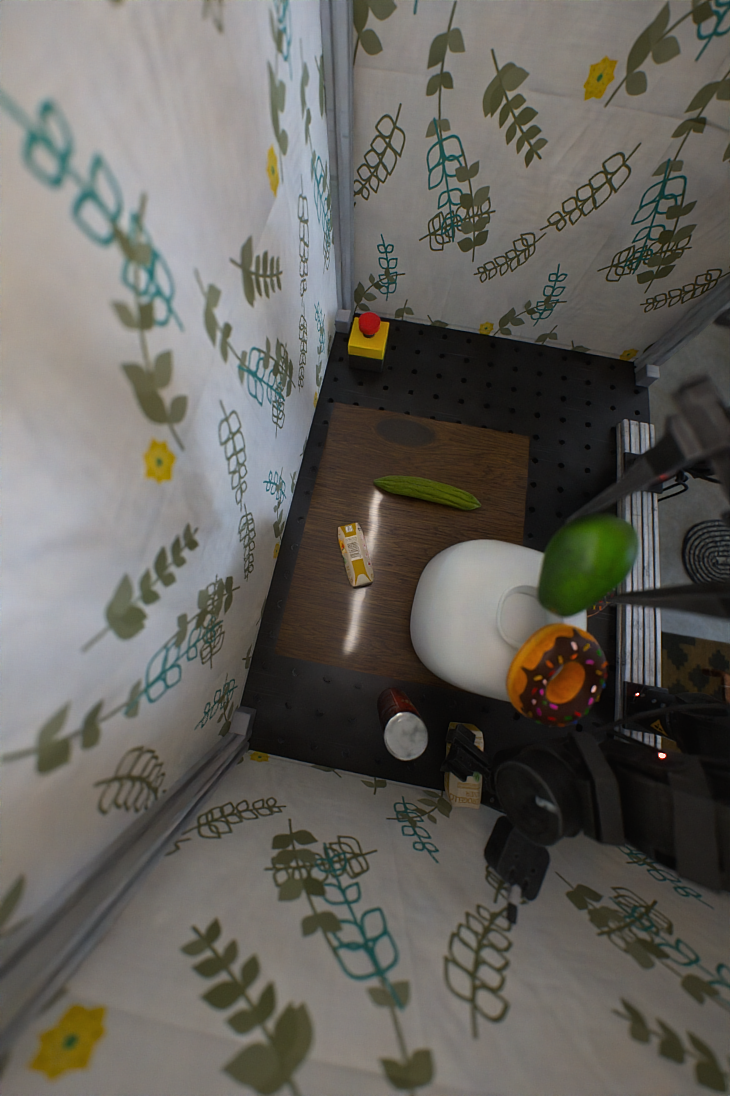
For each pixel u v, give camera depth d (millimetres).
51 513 135
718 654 1207
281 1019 155
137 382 168
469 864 298
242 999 161
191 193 178
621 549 198
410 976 188
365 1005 169
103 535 165
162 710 252
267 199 262
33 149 102
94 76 115
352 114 358
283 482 464
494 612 323
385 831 325
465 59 308
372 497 530
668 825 205
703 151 331
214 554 293
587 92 312
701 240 405
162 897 208
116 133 128
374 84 337
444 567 364
